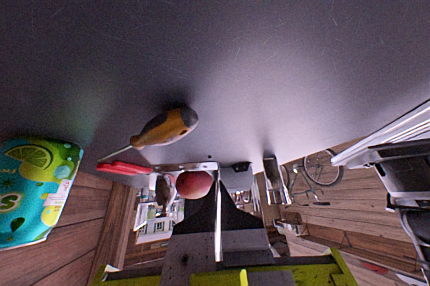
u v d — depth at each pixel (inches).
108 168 12.16
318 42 3.78
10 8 2.77
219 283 3.42
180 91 4.96
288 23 3.29
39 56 3.59
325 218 99.50
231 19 3.11
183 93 5.06
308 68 4.52
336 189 93.26
